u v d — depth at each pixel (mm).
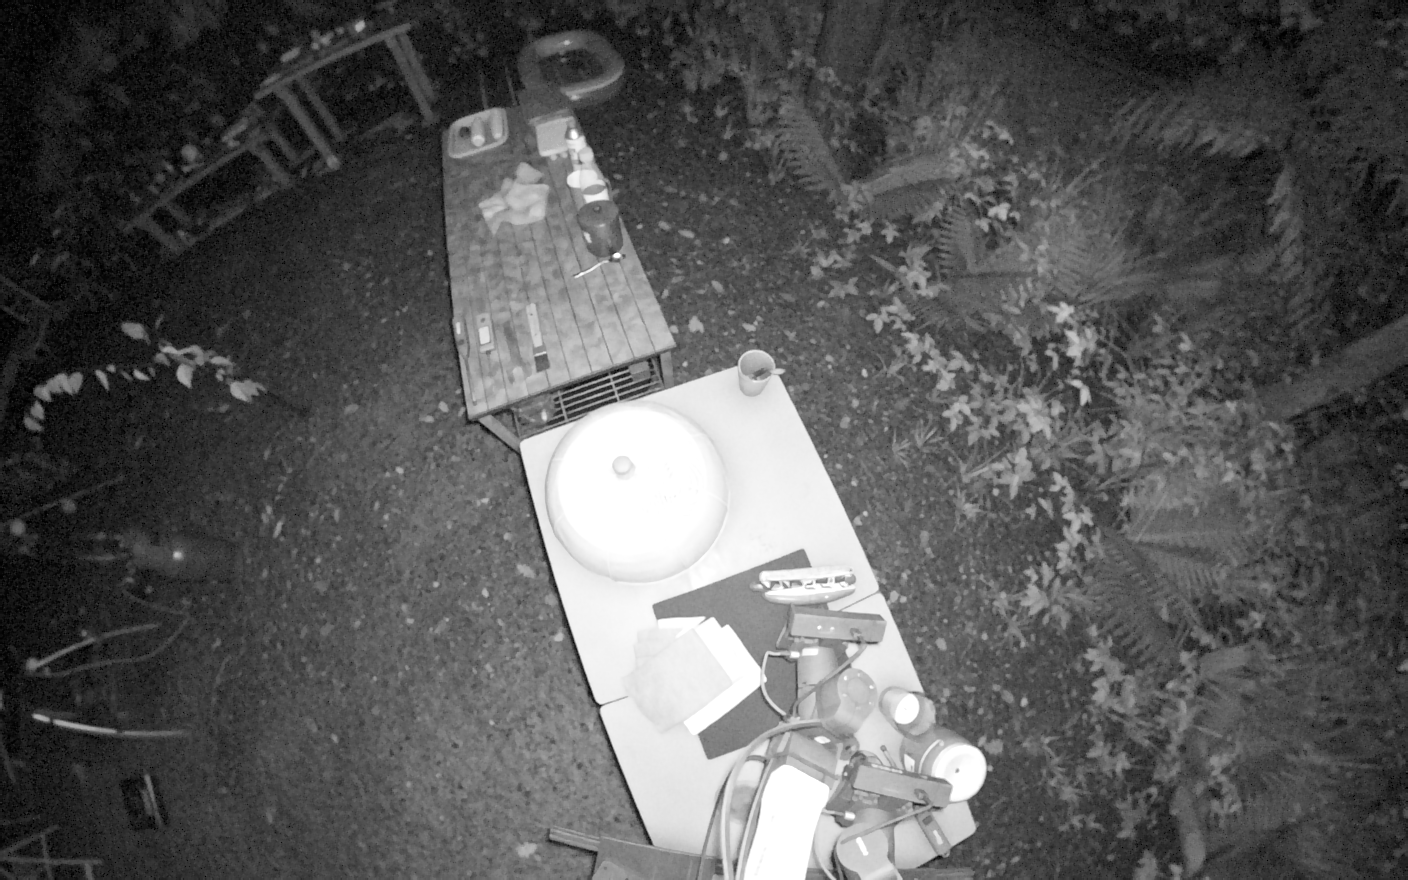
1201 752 949
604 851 542
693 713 613
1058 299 1624
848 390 1763
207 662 1277
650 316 928
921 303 1655
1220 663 1199
